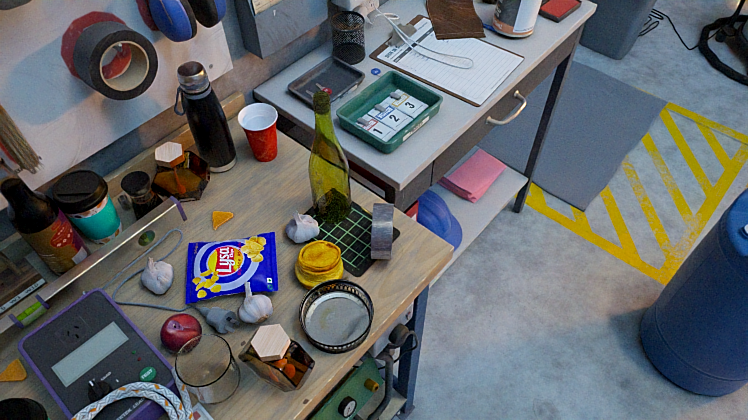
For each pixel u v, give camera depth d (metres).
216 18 0.972
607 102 2.635
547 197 2.285
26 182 0.952
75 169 1.054
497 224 2.201
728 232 1.416
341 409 1.349
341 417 1.378
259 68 1.290
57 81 0.901
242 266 0.975
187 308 0.968
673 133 2.512
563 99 2.650
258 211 1.105
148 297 0.987
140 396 0.808
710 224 2.197
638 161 2.408
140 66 0.934
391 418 1.603
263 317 0.925
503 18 1.391
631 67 2.805
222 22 1.139
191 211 1.106
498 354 1.865
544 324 1.933
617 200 2.274
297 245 1.054
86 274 0.962
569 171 2.366
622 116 2.574
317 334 0.934
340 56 1.377
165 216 1.041
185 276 1.013
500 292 2.011
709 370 1.647
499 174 2.054
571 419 1.734
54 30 0.856
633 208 2.248
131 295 0.989
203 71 0.998
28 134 0.910
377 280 1.006
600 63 2.827
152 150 1.148
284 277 1.011
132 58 0.945
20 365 0.906
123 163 1.133
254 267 0.977
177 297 0.986
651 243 2.142
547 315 1.954
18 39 0.824
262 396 0.876
